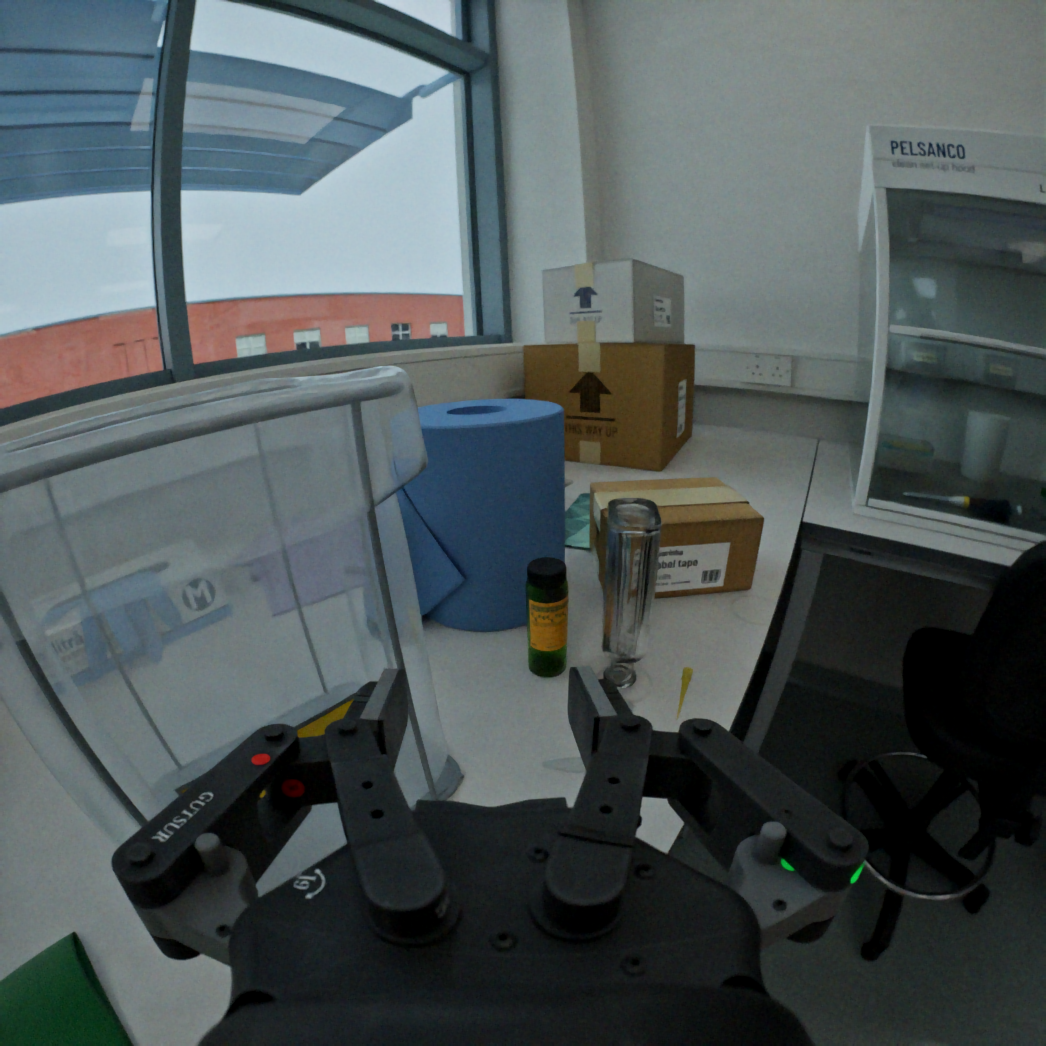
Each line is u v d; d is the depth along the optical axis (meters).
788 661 0.708
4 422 0.533
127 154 1.245
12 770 0.193
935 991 0.334
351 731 0.099
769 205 1.018
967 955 0.363
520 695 0.336
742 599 0.436
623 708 0.123
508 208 1.454
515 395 1.095
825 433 1.131
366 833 0.061
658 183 1.201
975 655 0.426
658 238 1.272
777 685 0.732
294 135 1.549
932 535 0.517
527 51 1.157
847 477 0.798
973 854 0.372
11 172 0.886
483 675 0.360
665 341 0.988
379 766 0.080
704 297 1.247
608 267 0.857
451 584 0.398
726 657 0.354
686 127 1.069
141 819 0.110
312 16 0.815
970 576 0.463
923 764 0.896
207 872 0.054
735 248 1.132
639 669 0.354
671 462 0.948
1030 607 0.347
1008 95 0.432
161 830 0.054
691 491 0.490
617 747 0.095
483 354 0.981
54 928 0.105
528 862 0.062
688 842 0.896
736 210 1.085
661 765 0.097
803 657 1.326
